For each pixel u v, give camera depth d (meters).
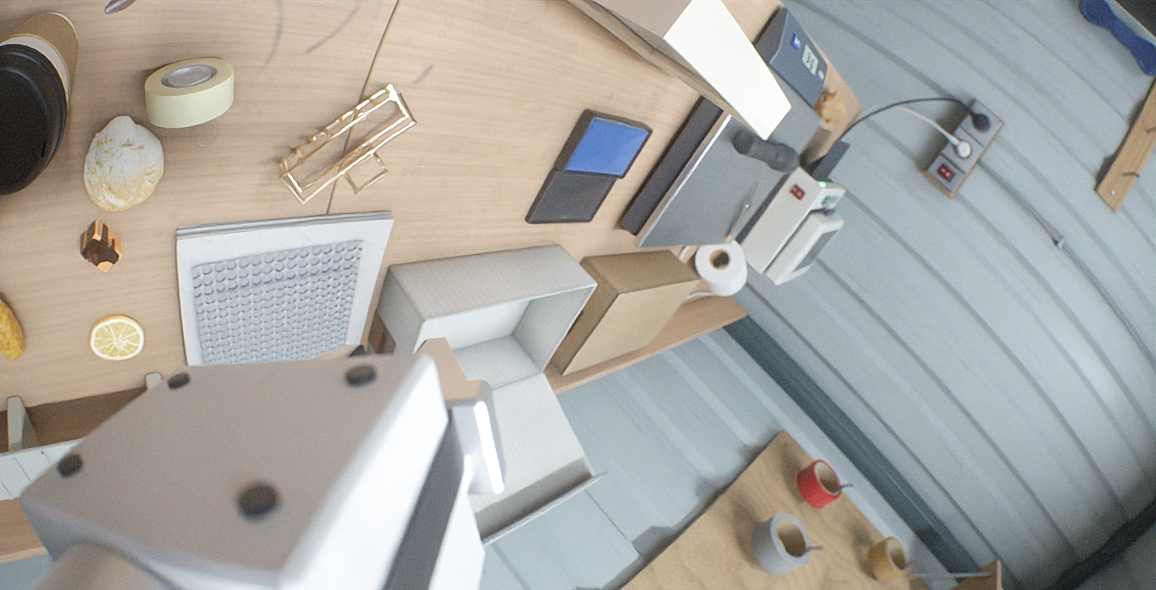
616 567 0.646
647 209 0.648
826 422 1.230
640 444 0.871
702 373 1.150
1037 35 0.757
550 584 0.596
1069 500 0.804
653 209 0.646
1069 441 0.827
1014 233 0.898
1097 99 0.676
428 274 0.475
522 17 0.349
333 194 0.358
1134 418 0.688
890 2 0.998
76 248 0.208
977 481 0.995
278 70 0.253
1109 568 0.661
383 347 0.491
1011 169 0.889
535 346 0.692
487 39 0.346
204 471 0.054
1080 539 0.763
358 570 0.051
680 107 0.582
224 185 0.280
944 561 1.010
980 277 0.971
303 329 0.418
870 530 0.960
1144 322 0.669
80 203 0.195
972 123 0.887
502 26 0.345
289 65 0.256
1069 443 0.827
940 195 1.025
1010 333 0.929
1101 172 0.718
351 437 0.065
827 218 0.967
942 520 1.073
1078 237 0.790
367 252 0.412
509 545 0.616
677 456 0.916
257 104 0.259
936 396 1.084
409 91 0.337
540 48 0.385
